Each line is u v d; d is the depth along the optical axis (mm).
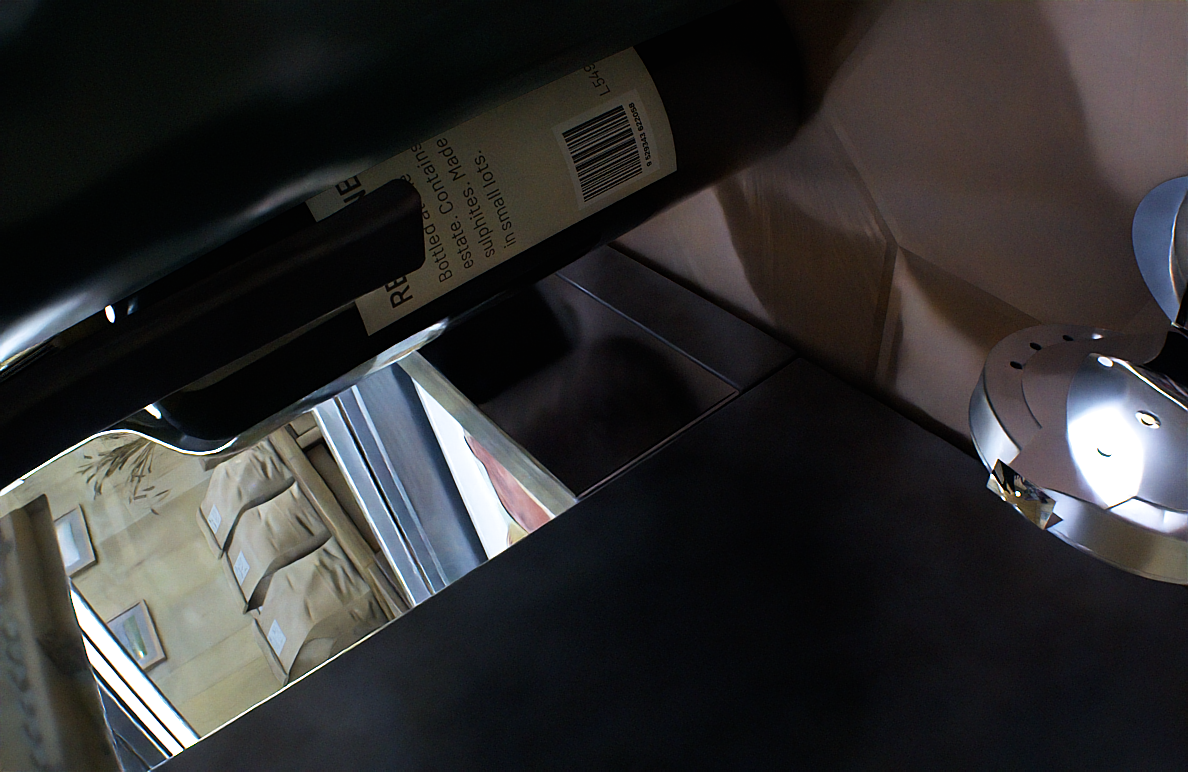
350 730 273
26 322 155
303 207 231
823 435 325
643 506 319
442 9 164
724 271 395
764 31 279
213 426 234
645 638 278
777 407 341
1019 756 221
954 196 266
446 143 244
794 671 258
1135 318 231
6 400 131
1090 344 209
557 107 255
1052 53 211
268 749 273
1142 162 206
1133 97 198
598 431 352
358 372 257
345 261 153
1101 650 237
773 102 288
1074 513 168
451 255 249
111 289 165
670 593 289
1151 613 240
